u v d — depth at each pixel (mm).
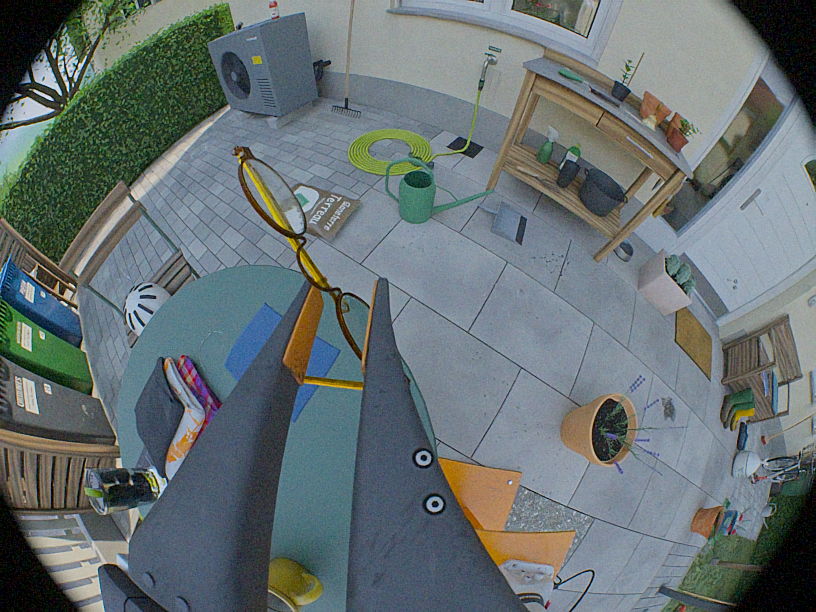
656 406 981
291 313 78
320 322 380
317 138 1660
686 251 1193
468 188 1473
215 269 1203
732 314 1012
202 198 1426
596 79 756
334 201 1295
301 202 1283
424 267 1242
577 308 1195
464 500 841
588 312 1189
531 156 1341
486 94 1299
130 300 494
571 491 843
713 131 470
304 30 1088
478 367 1069
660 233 1286
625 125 648
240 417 52
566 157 1205
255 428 51
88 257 1234
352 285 1191
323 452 309
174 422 262
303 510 272
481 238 1325
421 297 1182
